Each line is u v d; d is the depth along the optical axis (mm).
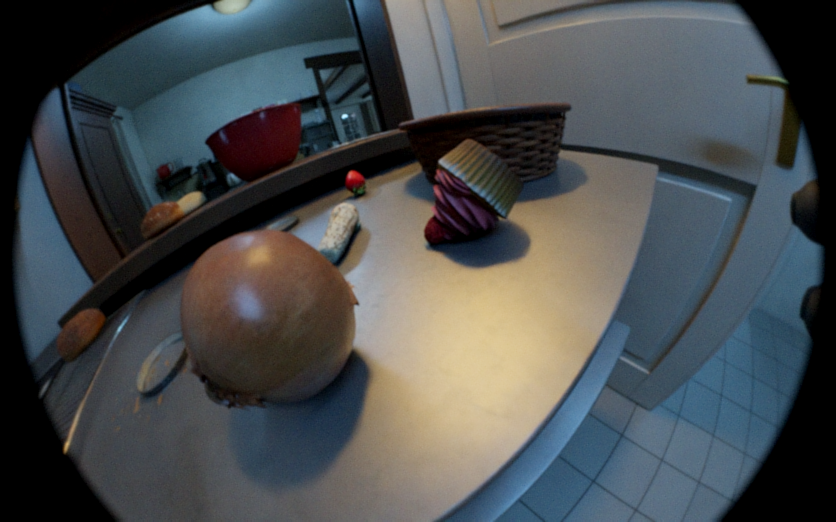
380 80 600
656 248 384
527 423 61
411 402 79
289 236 75
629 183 202
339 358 72
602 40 264
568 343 83
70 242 154
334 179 552
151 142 1468
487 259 147
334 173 546
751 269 170
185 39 872
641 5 156
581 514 313
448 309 118
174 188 1848
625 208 159
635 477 326
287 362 54
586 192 202
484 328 102
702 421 318
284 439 68
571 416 114
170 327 151
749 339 373
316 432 71
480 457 56
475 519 76
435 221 166
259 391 52
